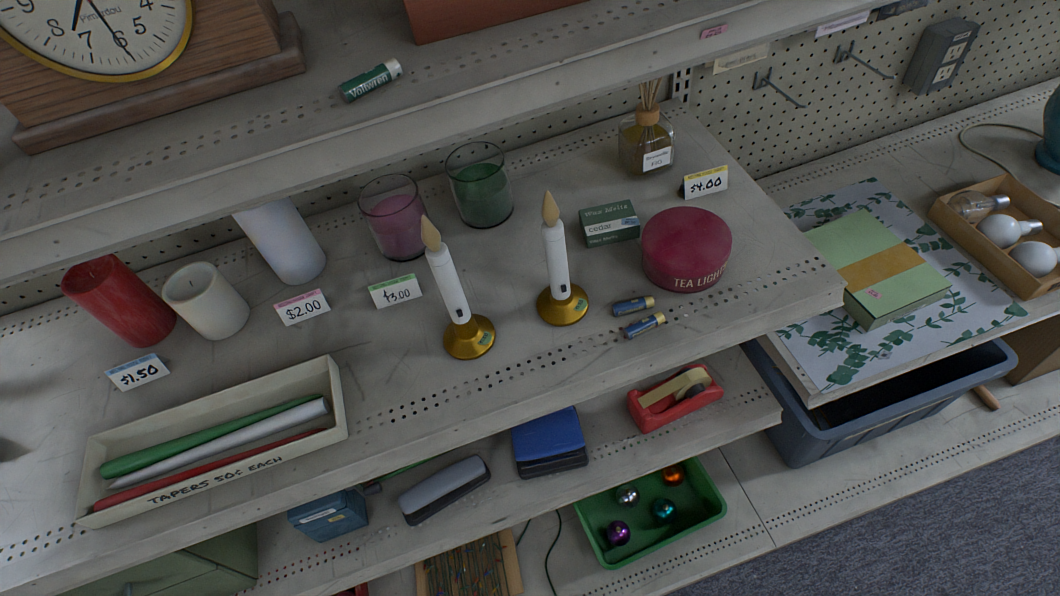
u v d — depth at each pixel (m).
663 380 0.981
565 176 0.836
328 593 0.877
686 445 0.907
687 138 0.849
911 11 0.948
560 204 0.802
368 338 0.708
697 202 0.768
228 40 0.432
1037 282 0.861
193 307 0.683
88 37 0.402
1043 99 1.153
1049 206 0.943
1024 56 1.123
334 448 0.624
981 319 0.884
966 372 1.184
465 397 0.639
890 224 1.017
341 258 0.798
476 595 1.177
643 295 0.689
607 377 0.647
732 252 0.710
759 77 0.951
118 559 0.604
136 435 0.663
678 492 1.256
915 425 1.275
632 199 0.789
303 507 0.810
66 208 0.397
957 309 0.899
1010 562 1.235
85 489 0.609
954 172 1.070
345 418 0.641
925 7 0.951
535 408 0.644
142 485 0.605
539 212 0.798
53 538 0.606
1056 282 0.868
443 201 0.840
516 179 0.846
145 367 0.703
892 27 0.961
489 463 0.935
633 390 0.916
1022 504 1.298
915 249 0.978
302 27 0.513
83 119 0.436
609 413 0.958
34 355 0.768
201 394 0.692
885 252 0.933
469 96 0.423
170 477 0.607
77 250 0.410
